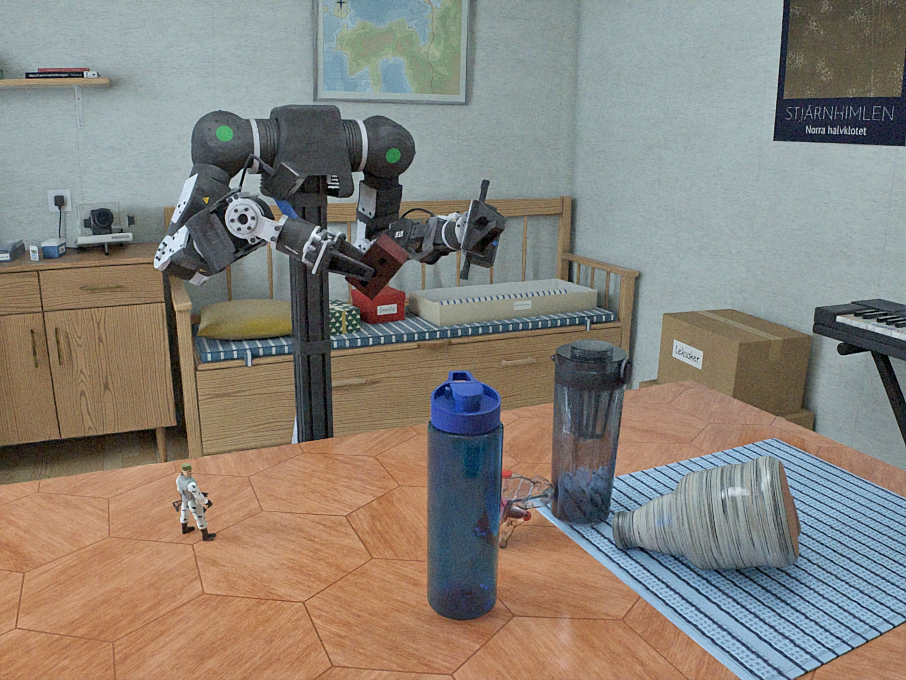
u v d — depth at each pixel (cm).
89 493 94.9
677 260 287.5
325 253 97.0
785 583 76.0
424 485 100.0
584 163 340.7
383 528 88.5
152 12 261.4
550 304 303.7
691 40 266.0
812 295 227.9
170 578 76.7
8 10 241.5
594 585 77.0
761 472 73.1
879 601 71.9
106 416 250.7
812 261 226.6
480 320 290.4
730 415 126.5
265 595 74.4
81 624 68.0
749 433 118.4
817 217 222.9
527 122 334.1
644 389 140.0
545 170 344.0
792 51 223.1
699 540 74.2
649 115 293.8
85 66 257.0
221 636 67.6
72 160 263.5
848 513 90.8
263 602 73.2
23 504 91.0
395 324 285.5
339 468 104.8
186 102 274.7
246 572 78.4
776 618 70.1
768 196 240.8
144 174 275.3
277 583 76.6
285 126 122.4
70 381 242.9
